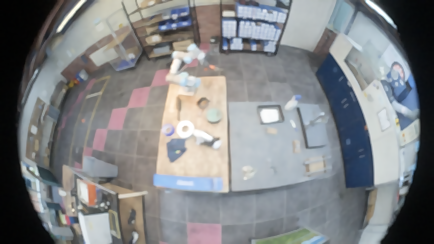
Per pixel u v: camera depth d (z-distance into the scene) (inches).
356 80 49.66
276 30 78.40
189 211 60.16
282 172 38.84
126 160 72.17
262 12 64.91
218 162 41.80
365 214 34.11
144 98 91.89
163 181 31.36
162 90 93.87
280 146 42.58
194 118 48.52
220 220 57.73
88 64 107.75
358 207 42.57
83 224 15.00
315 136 40.73
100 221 24.79
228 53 108.92
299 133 44.11
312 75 98.34
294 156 40.74
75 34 54.20
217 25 99.86
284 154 41.33
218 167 41.13
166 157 42.80
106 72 115.26
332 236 38.98
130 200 55.17
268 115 47.26
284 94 88.89
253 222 56.11
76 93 109.99
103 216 27.90
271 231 52.30
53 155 67.51
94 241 14.72
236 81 94.34
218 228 55.59
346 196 51.88
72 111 95.82
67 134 81.72
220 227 55.84
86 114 90.71
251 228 54.53
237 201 62.09
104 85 104.95
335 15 58.48
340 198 52.74
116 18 70.85
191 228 55.59
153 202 61.65
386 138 22.21
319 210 52.97
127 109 88.73
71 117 91.77
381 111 26.98
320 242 24.28
